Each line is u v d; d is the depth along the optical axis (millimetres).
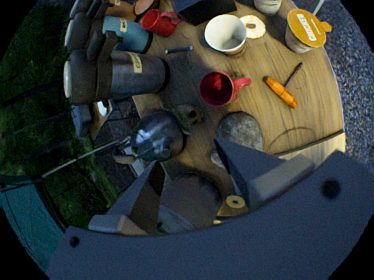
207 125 394
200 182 409
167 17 275
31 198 476
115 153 313
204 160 445
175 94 418
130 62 260
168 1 288
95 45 144
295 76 212
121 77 251
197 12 222
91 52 153
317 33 81
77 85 165
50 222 629
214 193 394
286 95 223
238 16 222
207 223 308
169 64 389
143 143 355
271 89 260
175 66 381
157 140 364
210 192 387
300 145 253
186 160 491
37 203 565
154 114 408
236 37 243
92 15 151
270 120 287
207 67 330
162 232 310
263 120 298
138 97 523
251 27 221
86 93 195
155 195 86
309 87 197
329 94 163
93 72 183
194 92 379
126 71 256
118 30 255
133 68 271
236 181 72
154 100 477
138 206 61
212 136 397
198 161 461
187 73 368
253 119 297
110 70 217
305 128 234
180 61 365
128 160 292
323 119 194
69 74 151
